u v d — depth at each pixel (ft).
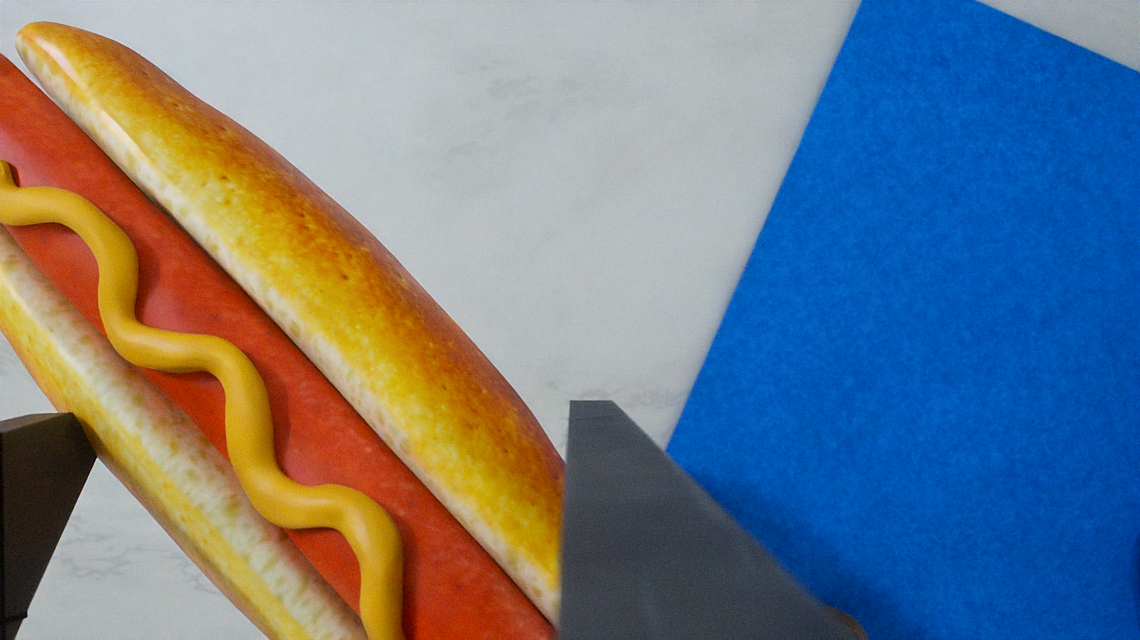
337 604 0.398
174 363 0.386
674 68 0.990
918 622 1.029
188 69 0.996
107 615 1.050
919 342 1.002
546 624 0.391
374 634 0.360
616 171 1.000
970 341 1.001
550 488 0.414
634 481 0.262
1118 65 0.974
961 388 1.006
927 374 1.005
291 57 0.994
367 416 0.405
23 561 0.375
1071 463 1.011
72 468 0.413
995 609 1.027
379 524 0.369
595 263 1.009
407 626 0.369
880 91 0.979
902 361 1.004
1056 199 0.987
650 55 0.989
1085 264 0.993
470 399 0.424
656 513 0.229
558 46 0.990
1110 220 0.988
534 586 0.386
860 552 1.023
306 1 0.988
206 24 0.992
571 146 0.998
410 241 1.009
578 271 1.010
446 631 0.366
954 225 0.991
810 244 0.994
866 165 0.986
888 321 1.000
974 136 0.982
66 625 1.052
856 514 1.019
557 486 0.419
